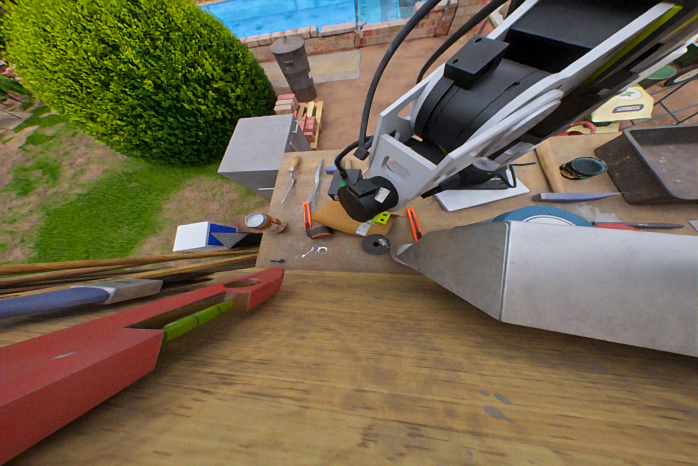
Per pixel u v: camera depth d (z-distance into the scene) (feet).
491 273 0.256
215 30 4.445
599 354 0.272
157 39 3.824
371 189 0.425
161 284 0.503
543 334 0.337
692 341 0.193
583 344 0.302
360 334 0.317
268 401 0.172
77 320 0.345
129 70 3.688
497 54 0.235
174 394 0.177
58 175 7.072
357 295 0.603
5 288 1.247
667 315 0.200
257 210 5.083
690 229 1.158
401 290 0.703
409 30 0.386
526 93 0.240
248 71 5.054
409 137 0.468
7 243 5.945
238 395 0.178
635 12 0.212
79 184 6.665
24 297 0.338
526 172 1.469
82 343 0.168
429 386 0.197
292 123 3.640
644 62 0.442
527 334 0.335
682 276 0.202
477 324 0.377
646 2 0.208
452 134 0.334
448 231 0.407
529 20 0.260
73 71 3.562
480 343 0.296
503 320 0.226
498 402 0.178
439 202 1.454
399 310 0.456
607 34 0.223
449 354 0.261
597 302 0.212
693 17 0.235
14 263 5.545
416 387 0.195
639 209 1.245
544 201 1.333
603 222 1.204
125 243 5.259
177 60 3.961
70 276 1.524
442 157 0.468
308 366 0.226
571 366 0.240
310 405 0.169
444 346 0.284
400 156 0.382
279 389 0.187
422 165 0.348
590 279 0.216
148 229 5.281
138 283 0.457
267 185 3.914
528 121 0.264
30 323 0.326
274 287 0.461
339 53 7.810
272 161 3.223
